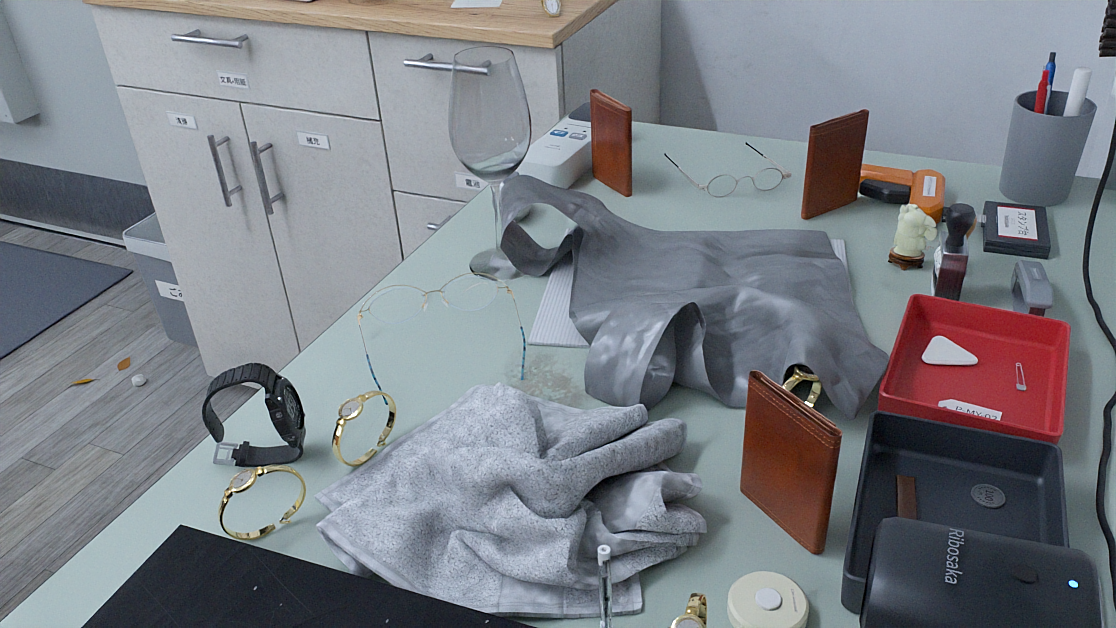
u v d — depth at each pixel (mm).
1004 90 1596
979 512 680
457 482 647
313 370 867
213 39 1570
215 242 1907
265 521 709
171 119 1769
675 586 641
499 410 681
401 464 744
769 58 1731
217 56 1643
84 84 2524
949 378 810
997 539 421
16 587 1746
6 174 2877
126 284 2655
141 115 1800
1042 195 1056
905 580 406
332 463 760
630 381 777
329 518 657
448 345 891
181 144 1797
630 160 1106
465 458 645
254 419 811
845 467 729
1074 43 1517
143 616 604
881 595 405
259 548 654
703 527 655
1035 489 697
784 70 1732
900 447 735
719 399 790
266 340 2008
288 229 1800
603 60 1541
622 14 1579
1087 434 748
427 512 668
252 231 1844
